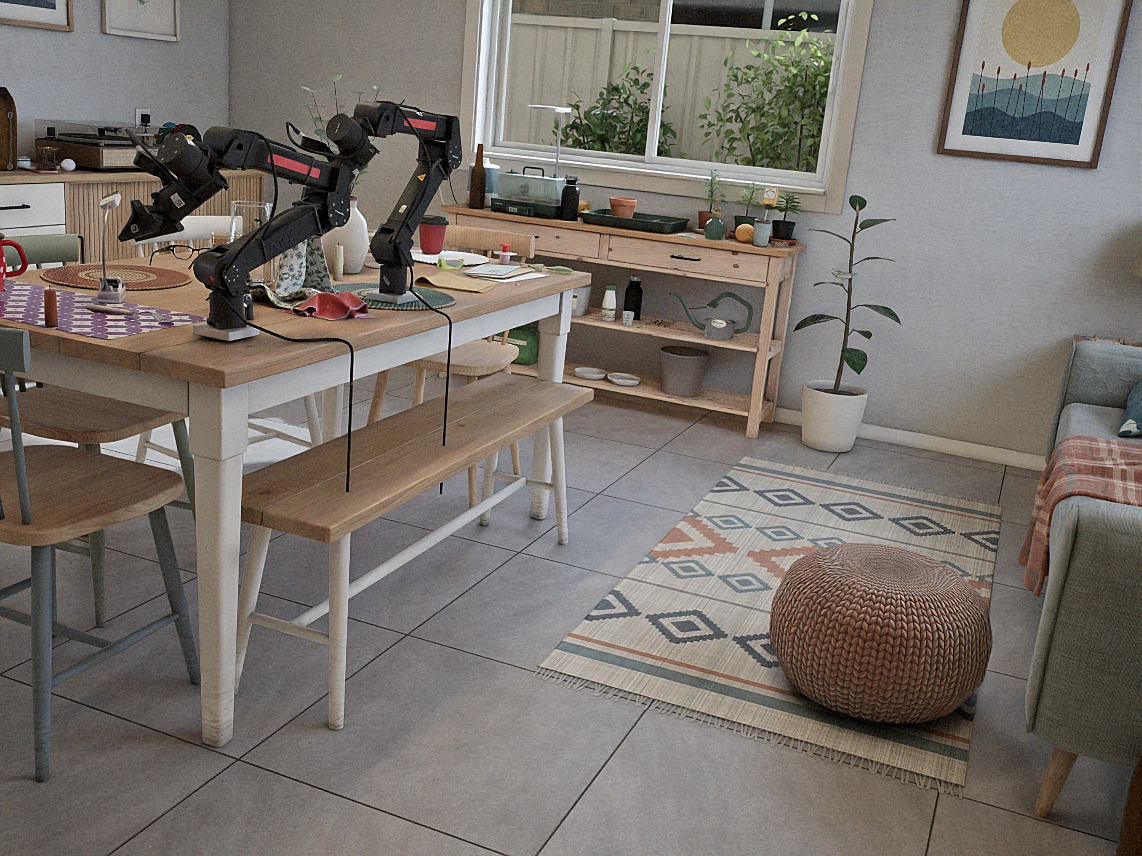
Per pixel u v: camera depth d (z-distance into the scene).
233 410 1.967
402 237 2.516
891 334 4.547
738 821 2.061
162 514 2.220
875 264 4.512
